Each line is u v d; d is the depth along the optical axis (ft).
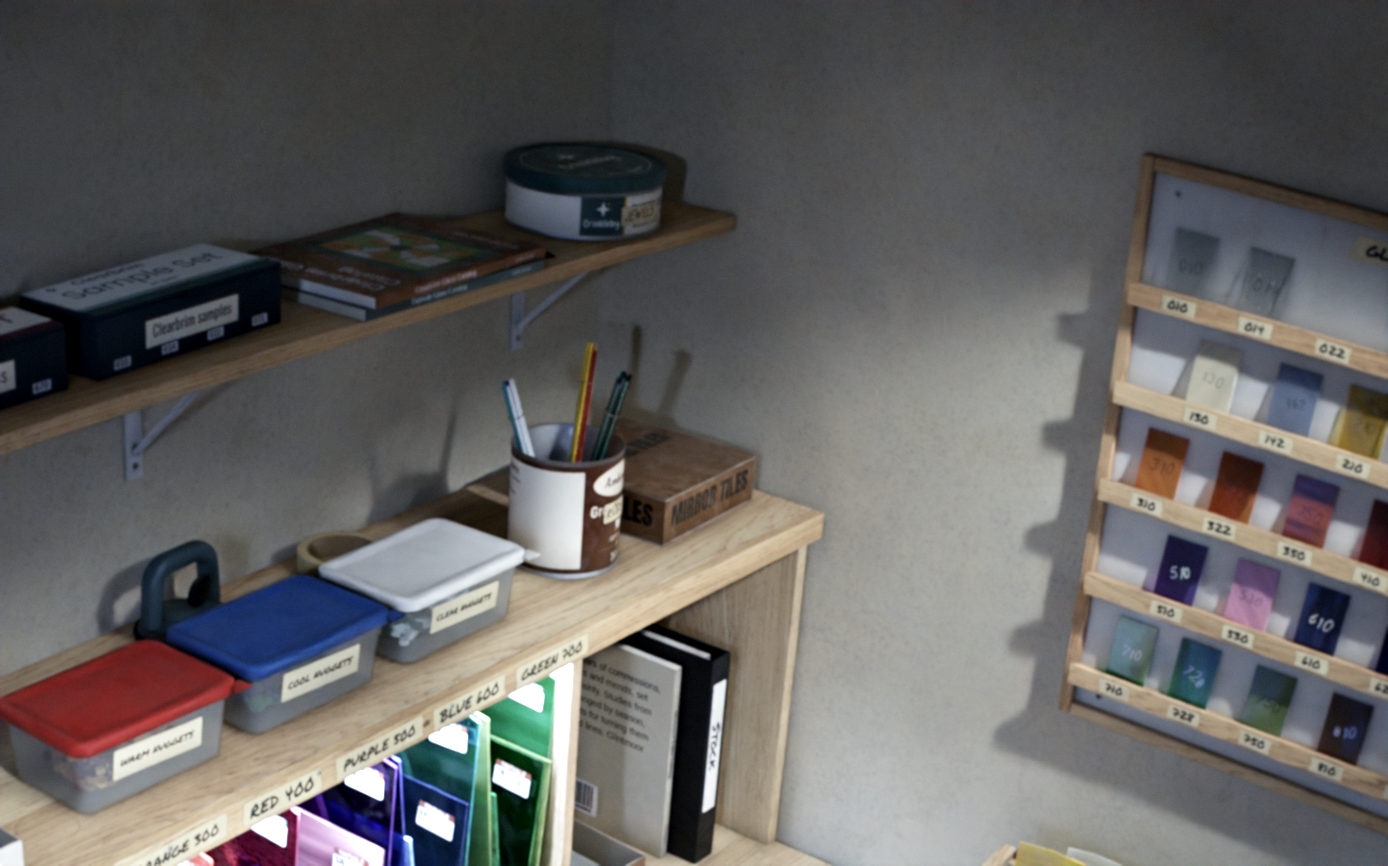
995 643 8.268
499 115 7.970
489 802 7.505
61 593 7.064
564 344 8.820
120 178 6.611
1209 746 7.758
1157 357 7.324
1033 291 7.595
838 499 8.500
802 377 8.393
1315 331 6.896
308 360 7.630
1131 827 8.161
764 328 8.421
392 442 8.169
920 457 8.179
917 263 7.864
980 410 7.929
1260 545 7.219
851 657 8.745
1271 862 7.805
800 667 8.934
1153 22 6.887
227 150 6.935
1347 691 7.305
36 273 6.482
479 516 8.258
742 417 8.654
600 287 8.870
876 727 8.792
